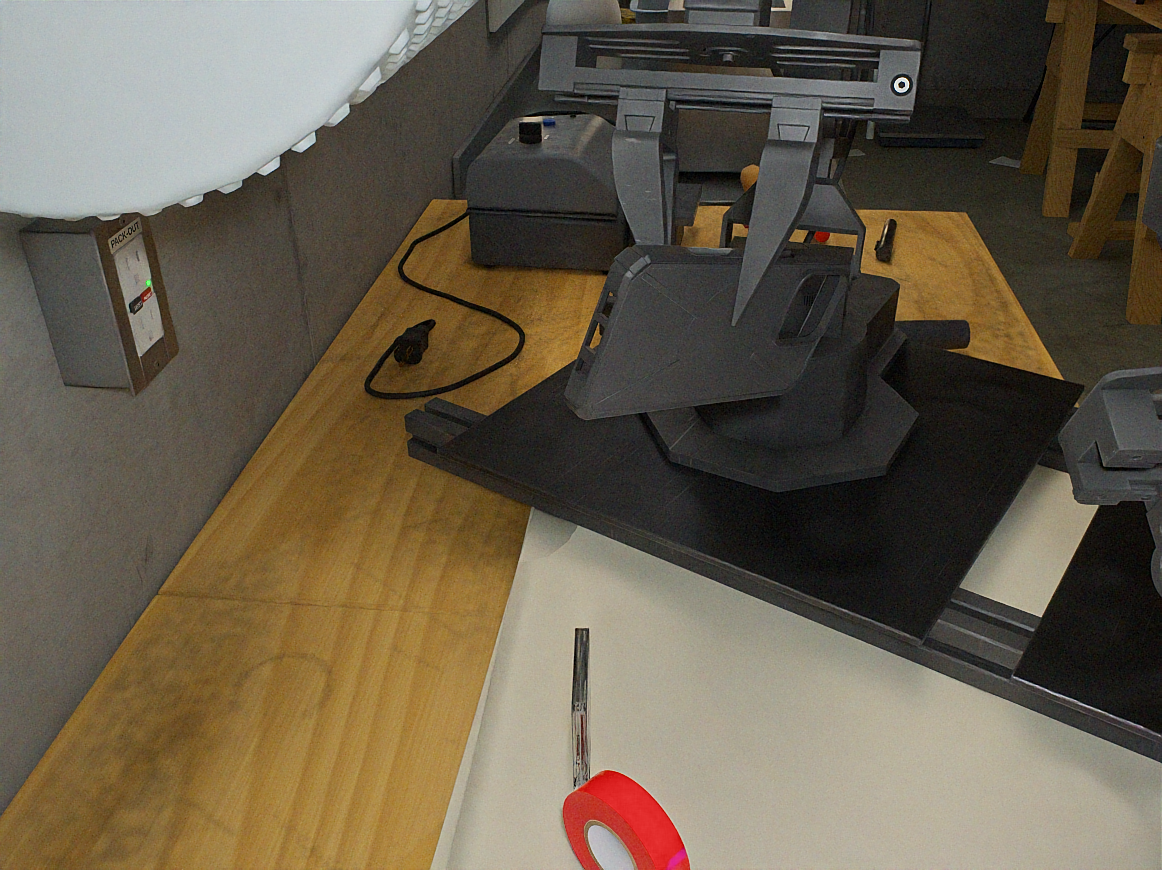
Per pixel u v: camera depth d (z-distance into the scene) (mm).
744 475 767
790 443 790
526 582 749
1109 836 561
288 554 831
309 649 738
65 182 313
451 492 901
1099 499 345
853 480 771
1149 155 3051
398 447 965
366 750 659
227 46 287
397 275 1311
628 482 772
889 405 846
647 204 437
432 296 1255
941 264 1319
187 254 828
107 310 640
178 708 691
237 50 287
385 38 283
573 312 1211
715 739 623
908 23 4972
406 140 1424
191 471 851
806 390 770
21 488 634
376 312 1218
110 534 735
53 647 674
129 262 648
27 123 305
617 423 845
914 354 941
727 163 1726
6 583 624
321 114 295
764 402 777
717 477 776
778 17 1605
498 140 1307
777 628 705
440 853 559
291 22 282
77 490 693
